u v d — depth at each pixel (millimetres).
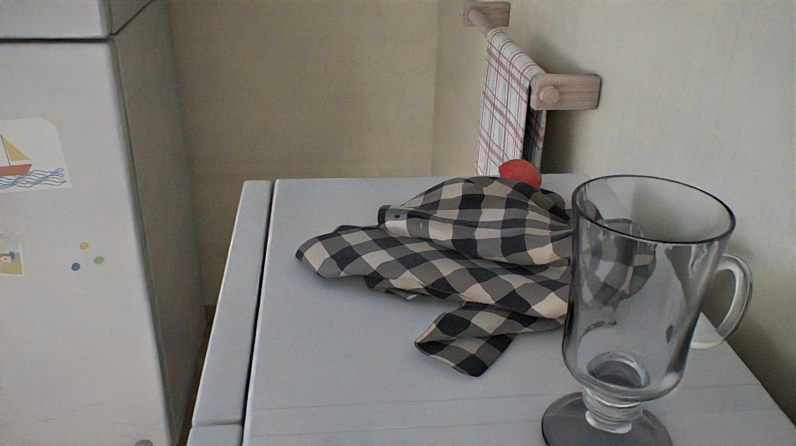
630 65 759
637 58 742
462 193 601
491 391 449
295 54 2015
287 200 685
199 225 2222
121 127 1414
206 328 2372
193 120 2071
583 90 838
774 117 519
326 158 2164
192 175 2146
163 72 1792
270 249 601
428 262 520
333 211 667
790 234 504
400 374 462
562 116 979
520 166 700
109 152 1427
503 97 988
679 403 443
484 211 579
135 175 1522
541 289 496
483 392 448
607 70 821
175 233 1887
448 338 482
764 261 535
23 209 1463
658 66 696
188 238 2063
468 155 1627
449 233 543
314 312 521
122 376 1671
